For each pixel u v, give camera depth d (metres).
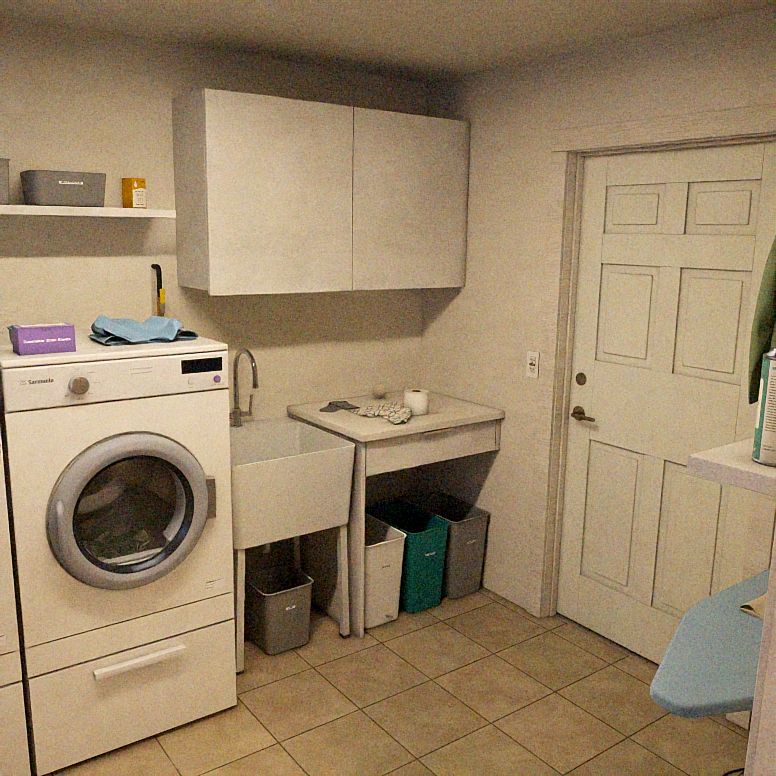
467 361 3.745
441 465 3.988
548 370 3.307
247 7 2.530
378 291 3.808
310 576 3.606
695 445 2.880
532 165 3.283
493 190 3.486
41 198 2.630
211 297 3.298
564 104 3.112
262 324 3.462
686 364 2.882
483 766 2.516
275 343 3.517
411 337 3.978
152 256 3.119
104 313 3.044
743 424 2.718
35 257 2.861
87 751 2.484
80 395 2.283
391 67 3.420
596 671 3.080
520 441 3.508
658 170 2.888
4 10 2.589
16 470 2.216
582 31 2.758
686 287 2.857
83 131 2.887
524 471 3.507
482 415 3.481
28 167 2.797
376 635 3.334
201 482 2.519
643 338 3.023
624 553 3.202
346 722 2.734
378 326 3.843
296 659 3.134
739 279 2.688
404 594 3.537
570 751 2.595
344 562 3.239
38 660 2.345
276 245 3.074
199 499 2.523
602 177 3.096
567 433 3.376
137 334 2.595
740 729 2.721
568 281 3.237
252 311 3.423
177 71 3.056
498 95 3.401
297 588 3.152
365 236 3.317
